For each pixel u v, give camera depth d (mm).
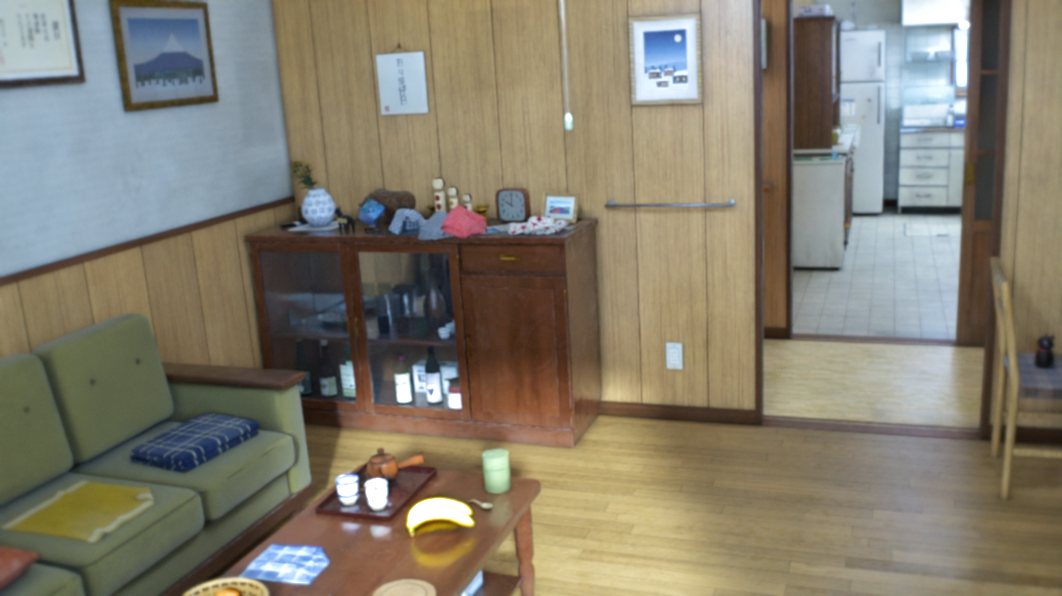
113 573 2690
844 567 3178
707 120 4164
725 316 4358
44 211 3485
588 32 4243
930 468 3863
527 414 4285
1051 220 3794
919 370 5011
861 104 9185
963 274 5265
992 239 3929
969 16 4931
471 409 4394
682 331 4446
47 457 3101
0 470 2937
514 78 4413
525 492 2880
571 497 3825
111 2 3730
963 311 5314
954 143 9086
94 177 3708
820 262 7306
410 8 4498
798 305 6402
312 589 2404
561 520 3639
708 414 4492
